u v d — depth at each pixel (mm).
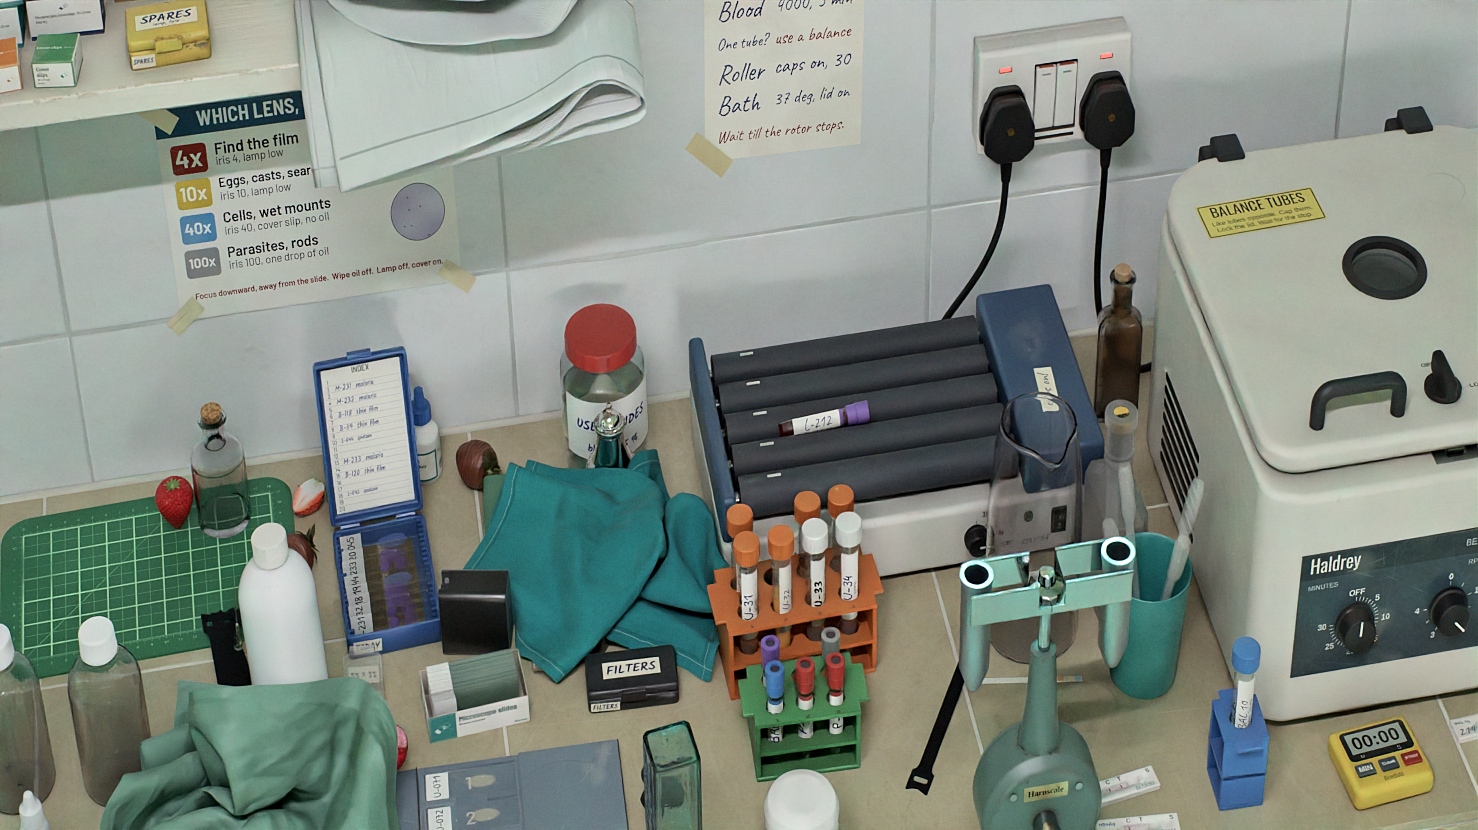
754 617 2459
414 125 2295
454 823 2394
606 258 2670
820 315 2746
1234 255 2492
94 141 2515
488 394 2722
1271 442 2330
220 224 2577
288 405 2688
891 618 2549
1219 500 2453
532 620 2524
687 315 2719
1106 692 2482
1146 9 2642
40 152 2512
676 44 2572
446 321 2673
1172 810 2390
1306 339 2414
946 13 2606
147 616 2567
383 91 2302
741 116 2619
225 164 2548
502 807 2405
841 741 2412
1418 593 2389
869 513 2543
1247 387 2375
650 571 2519
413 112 2298
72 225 2552
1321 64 2707
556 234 2648
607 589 2516
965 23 2615
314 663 2364
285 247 2601
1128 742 2442
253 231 2587
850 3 2581
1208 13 2657
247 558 2615
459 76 2309
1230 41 2676
